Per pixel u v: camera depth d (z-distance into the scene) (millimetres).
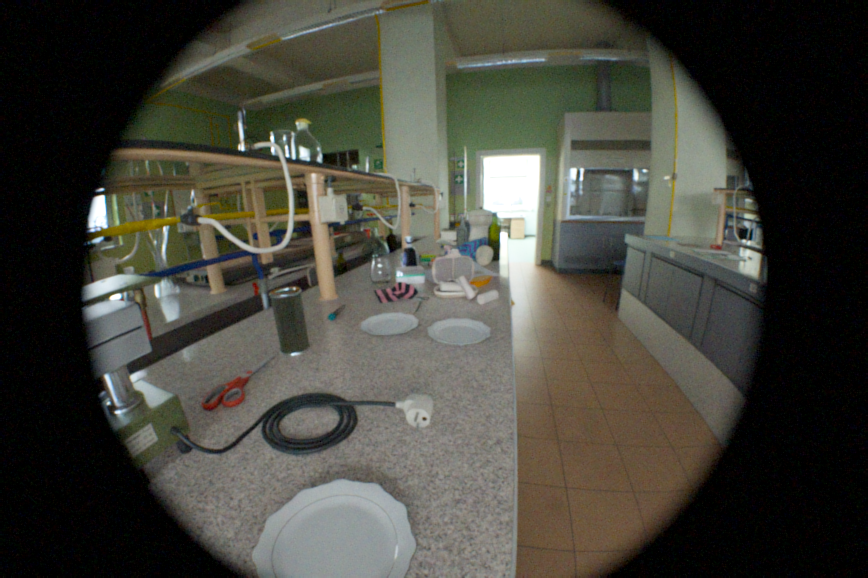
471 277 1141
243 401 502
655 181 3020
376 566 244
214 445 396
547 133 5089
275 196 6847
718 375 1405
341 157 9244
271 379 573
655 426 1496
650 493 1106
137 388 368
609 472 1255
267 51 4278
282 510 291
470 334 734
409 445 405
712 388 1445
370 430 435
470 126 5388
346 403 478
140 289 686
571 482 1232
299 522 286
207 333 1042
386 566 244
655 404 1673
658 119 2832
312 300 1072
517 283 4477
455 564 249
